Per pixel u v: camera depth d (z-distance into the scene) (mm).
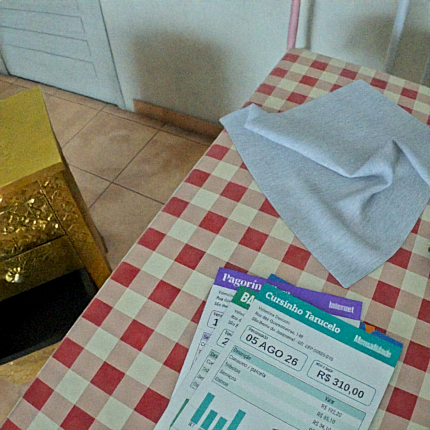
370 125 555
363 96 594
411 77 1059
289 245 448
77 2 1463
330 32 1090
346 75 630
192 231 466
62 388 365
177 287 425
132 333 397
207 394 355
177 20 1319
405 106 580
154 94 1656
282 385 356
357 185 491
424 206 467
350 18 1027
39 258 932
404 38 987
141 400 357
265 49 1244
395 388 348
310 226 459
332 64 650
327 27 1083
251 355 374
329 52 1140
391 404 339
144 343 390
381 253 432
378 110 574
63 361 381
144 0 1316
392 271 421
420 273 417
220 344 383
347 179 498
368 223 455
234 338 385
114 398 359
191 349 382
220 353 377
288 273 428
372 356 364
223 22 1241
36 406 354
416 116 566
